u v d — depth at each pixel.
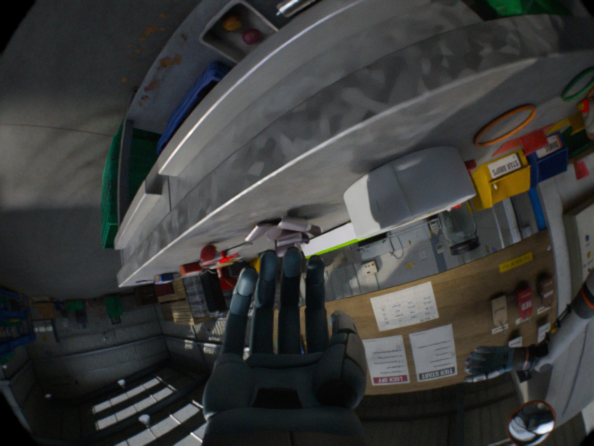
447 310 0.558
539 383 0.645
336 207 0.313
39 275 1.807
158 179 0.311
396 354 0.633
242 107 0.195
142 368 9.651
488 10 0.270
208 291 0.617
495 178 0.302
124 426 3.814
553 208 0.674
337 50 0.145
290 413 0.059
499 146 0.223
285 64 0.157
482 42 0.071
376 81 0.109
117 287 6.612
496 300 0.460
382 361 0.657
